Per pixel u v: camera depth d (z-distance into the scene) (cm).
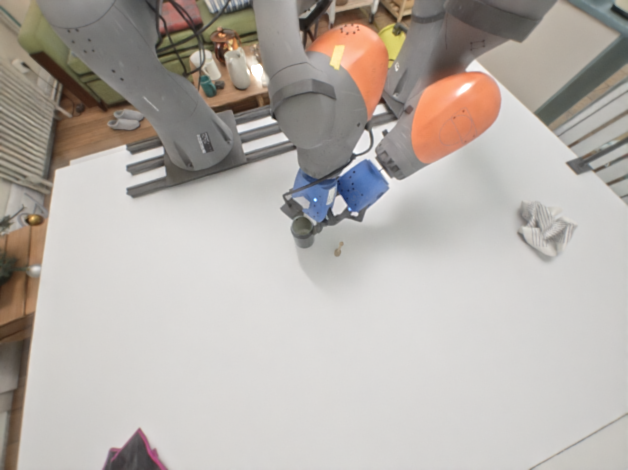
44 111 163.4
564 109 119.2
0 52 158.7
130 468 42.2
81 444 45.3
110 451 44.3
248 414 46.7
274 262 59.6
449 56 34.2
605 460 38.3
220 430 45.8
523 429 44.4
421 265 58.3
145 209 67.2
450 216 63.6
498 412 45.6
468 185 67.5
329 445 44.4
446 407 46.3
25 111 148.5
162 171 72.7
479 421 45.2
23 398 107.7
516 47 110.7
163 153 75.7
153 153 75.9
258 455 44.0
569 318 52.2
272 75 23.7
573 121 92.9
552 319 52.3
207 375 49.7
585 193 65.4
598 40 84.5
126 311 55.6
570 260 57.7
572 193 65.5
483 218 63.1
